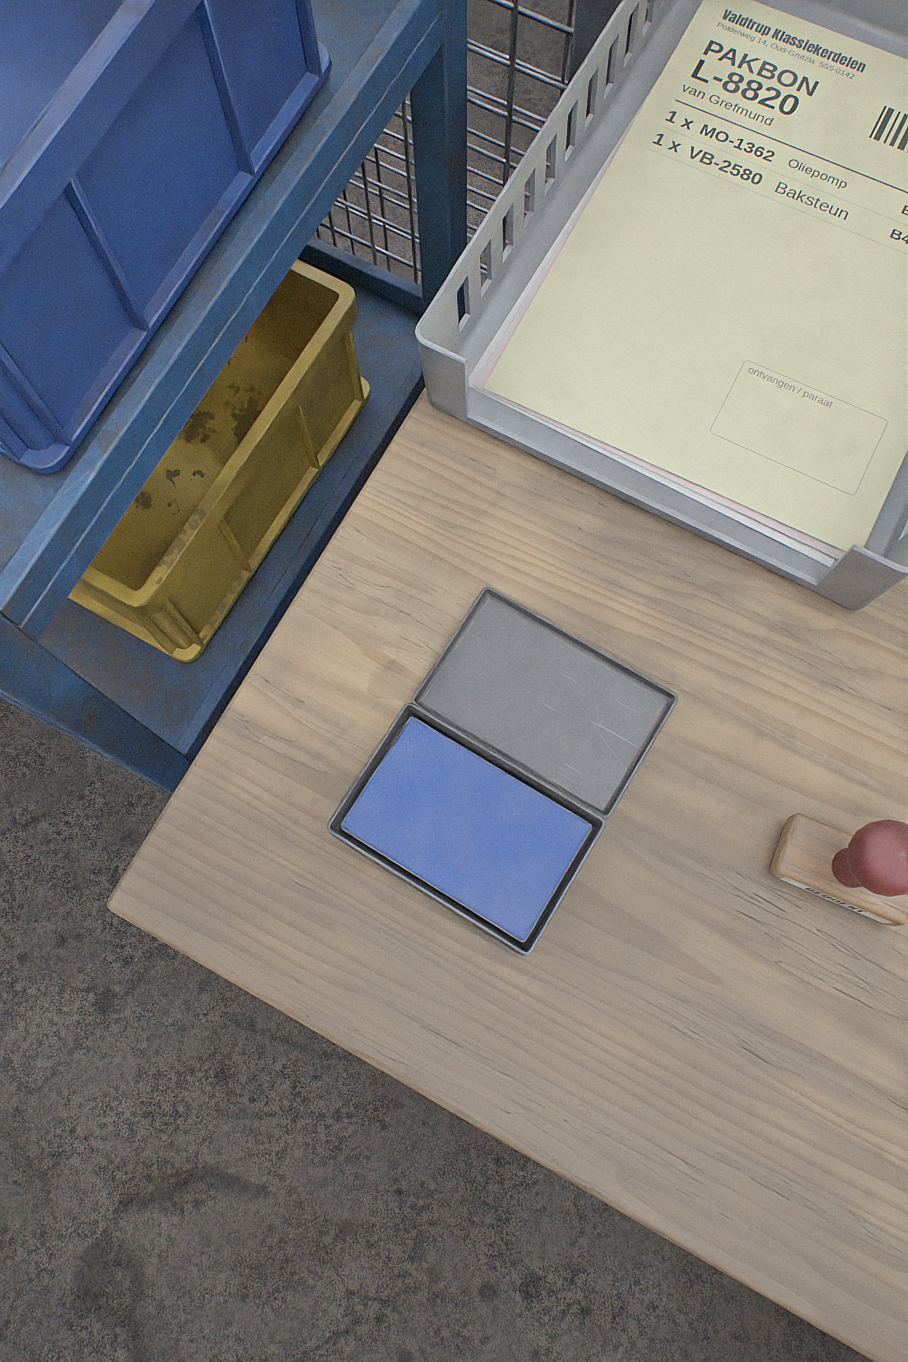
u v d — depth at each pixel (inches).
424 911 19.47
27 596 20.71
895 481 21.37
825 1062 18.67
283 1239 50.34
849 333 22.11
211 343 22.51
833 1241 17.93
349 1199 50.74
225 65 20.29
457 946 19.30
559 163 22.54
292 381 31.25
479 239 20.34
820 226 22.80
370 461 36.16
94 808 55.89
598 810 19.77
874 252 22.61
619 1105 18.55
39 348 19.61
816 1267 17.83
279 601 34.70
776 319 22.23
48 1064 52.58
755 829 19.76
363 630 20.91
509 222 21.70
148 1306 49.69
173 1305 49.69
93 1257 50.28
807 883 18.84
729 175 23.18
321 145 22.78
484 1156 51.14
